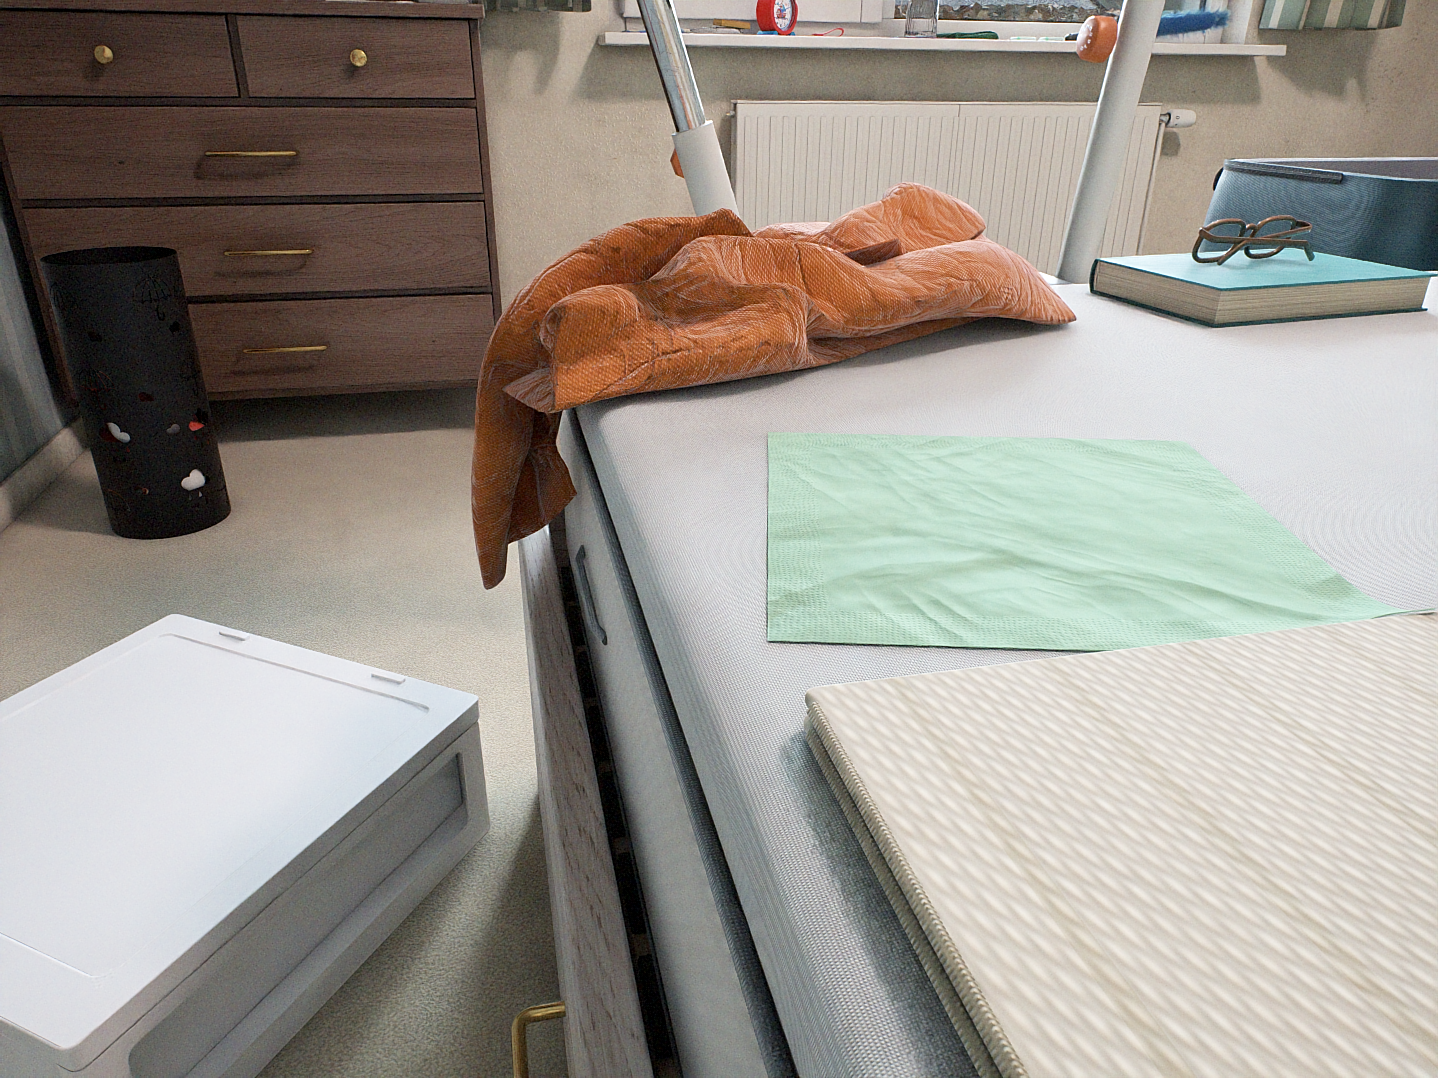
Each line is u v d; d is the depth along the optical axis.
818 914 0.243
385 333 2.153
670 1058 0.505
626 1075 0.406
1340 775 0.261
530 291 0.642
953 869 0.228
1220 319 0.813
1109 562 0.409
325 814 0.873
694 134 1.167
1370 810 0.248
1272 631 0.330
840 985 0.225
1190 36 2.897
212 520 1.837
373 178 2.025
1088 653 0.316
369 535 1.810
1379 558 0.418
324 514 1.895
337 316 2.117
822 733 0.279
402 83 1.968
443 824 1.064
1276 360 0.718
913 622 0.363
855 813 0.260
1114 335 0.784
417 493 1.995
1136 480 0.495
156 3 1.817
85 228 1.947
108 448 1.715
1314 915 0.217
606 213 2.637
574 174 2.580
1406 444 0.551
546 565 0.832
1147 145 2.787
